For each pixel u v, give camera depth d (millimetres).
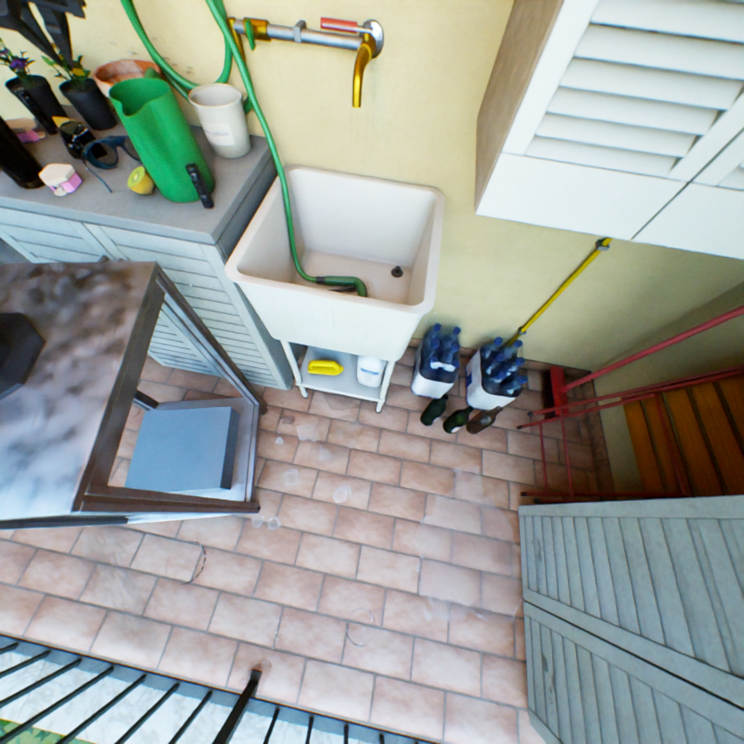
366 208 878
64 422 425
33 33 443
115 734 878
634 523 689
